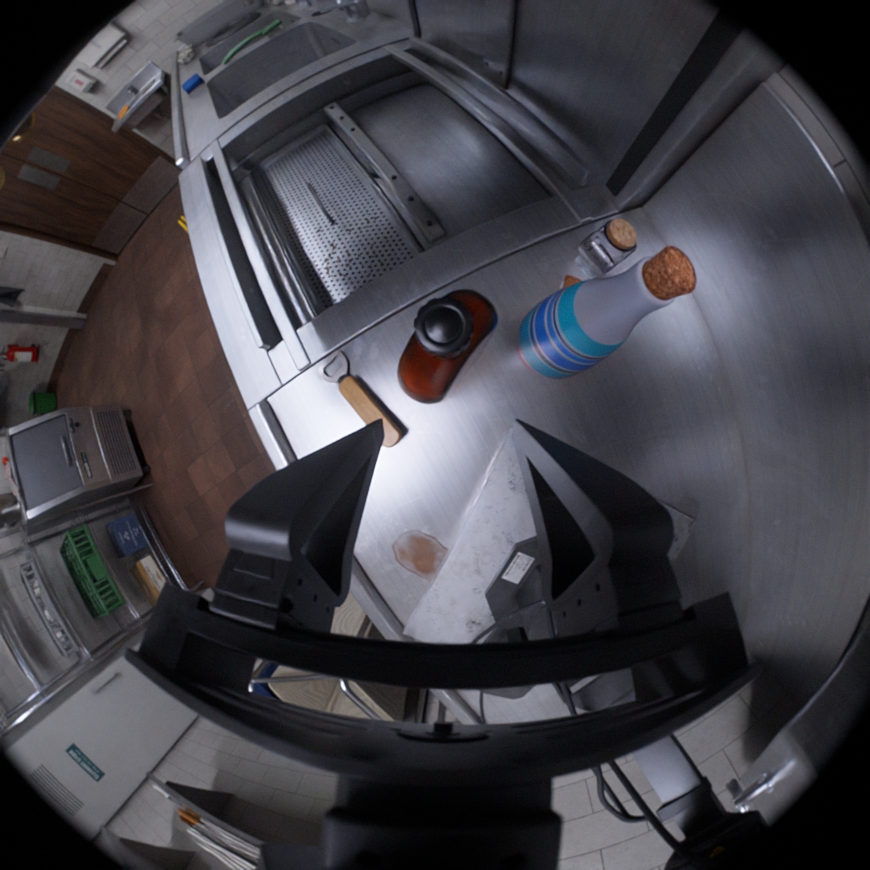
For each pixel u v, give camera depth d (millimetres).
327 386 378
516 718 420
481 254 337
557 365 268
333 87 334
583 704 191
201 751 627
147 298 1382
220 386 1364
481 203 422
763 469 266
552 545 90
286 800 414
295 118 379
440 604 380
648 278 117
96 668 627
